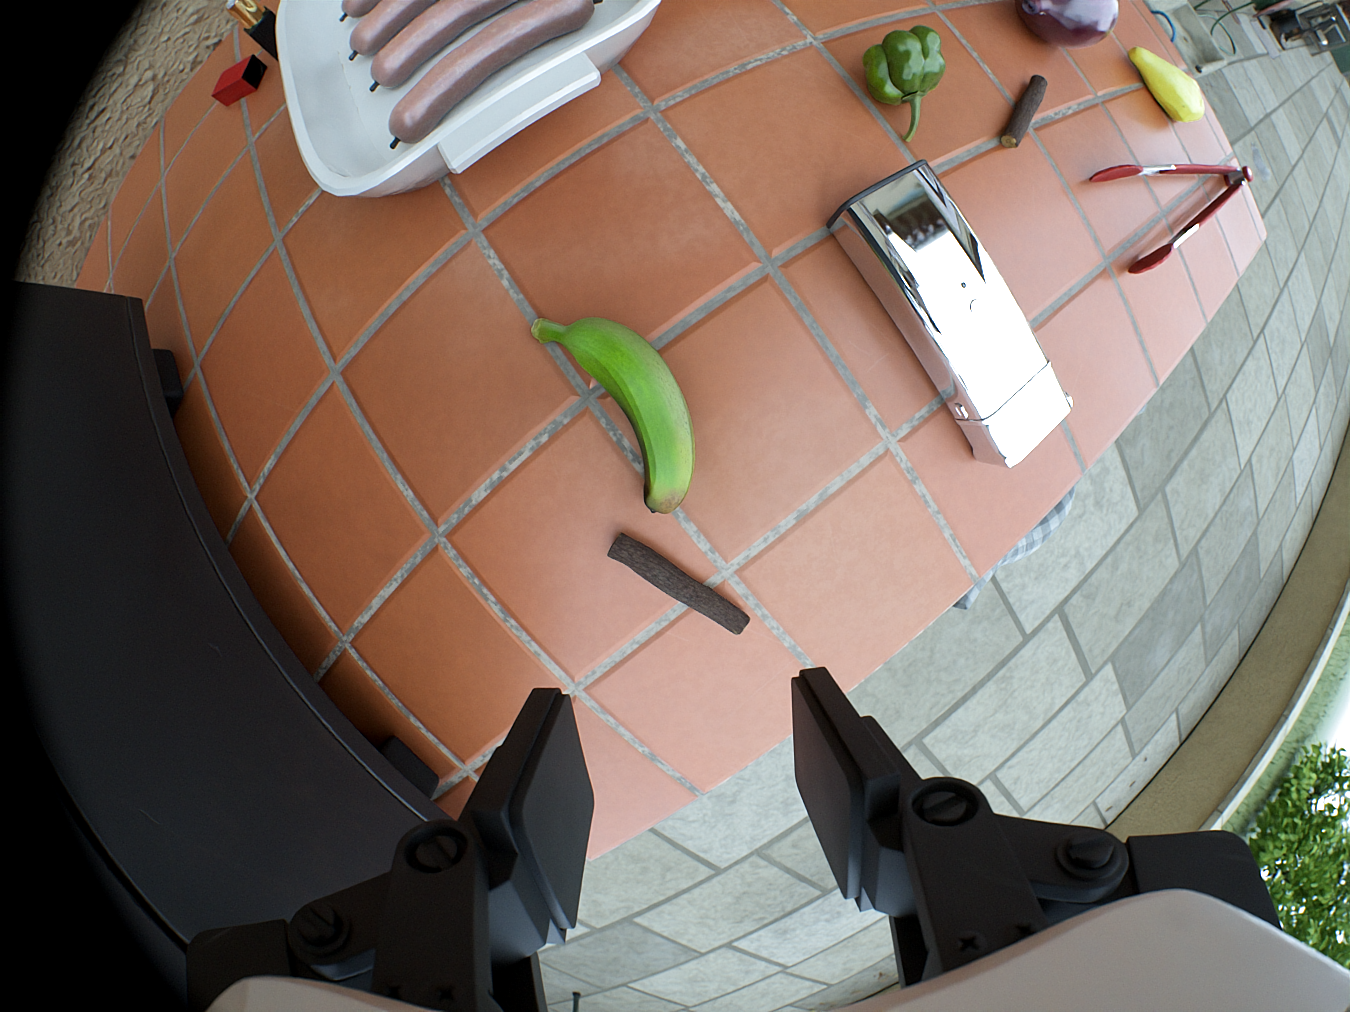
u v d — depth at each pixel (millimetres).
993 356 198
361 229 145
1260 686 1645
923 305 188
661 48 168
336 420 156
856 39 190
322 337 147
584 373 187
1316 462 1901
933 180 180
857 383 218
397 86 128
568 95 131
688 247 190
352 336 153
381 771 140
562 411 187
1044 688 1361
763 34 179
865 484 225
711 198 189
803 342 209
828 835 69
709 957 1229
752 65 181
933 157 211
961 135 212
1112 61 233
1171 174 258
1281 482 1721
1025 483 250
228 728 73
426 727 184
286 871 59
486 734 194
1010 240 228
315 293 142
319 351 148
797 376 210
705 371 200
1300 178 1650
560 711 73
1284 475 1726
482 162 158
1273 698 1532
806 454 216
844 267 208
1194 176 267
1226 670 1803
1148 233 256
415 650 180
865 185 205
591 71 129
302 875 65
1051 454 252
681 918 1166
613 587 202
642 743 216
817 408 215
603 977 1140
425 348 165
